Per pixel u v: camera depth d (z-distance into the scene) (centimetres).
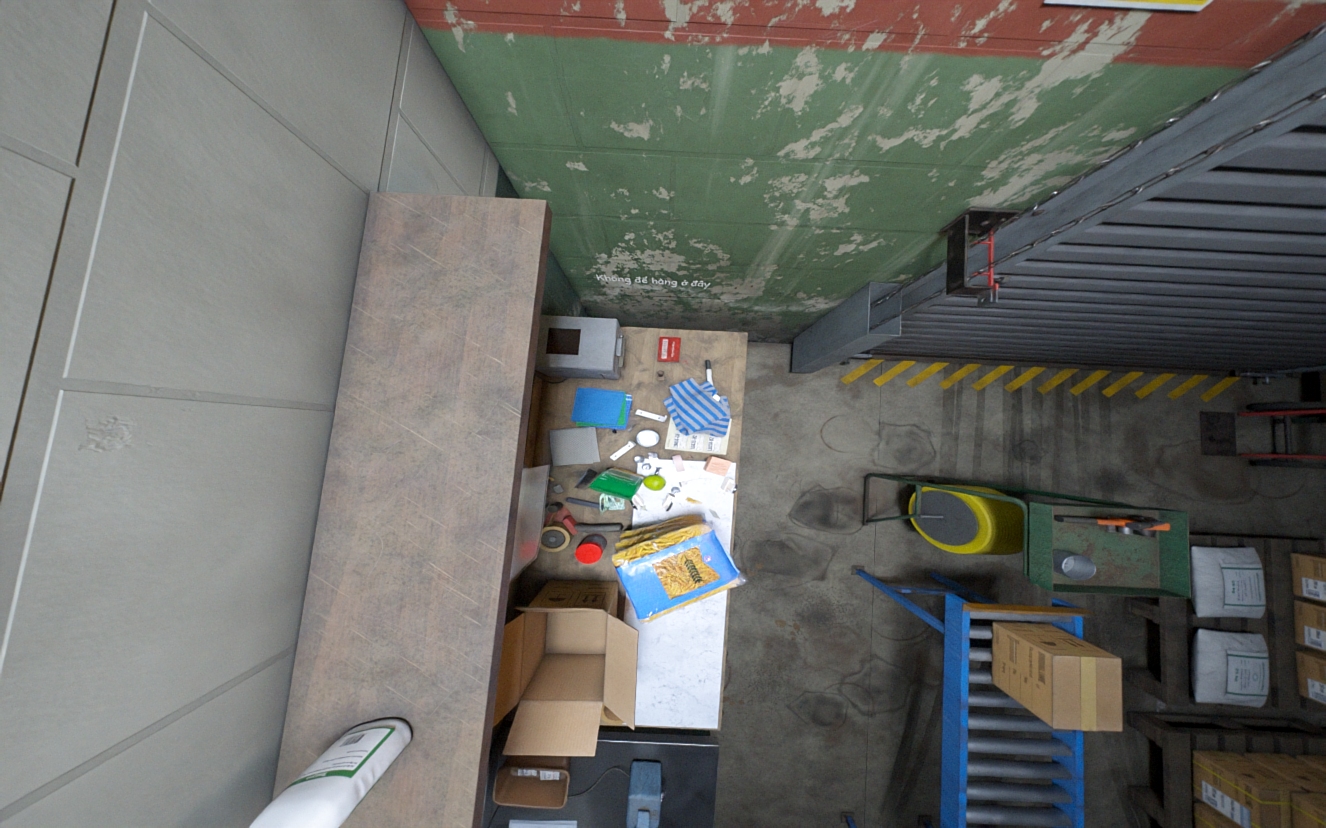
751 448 180.4
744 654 172.5
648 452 98.3
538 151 65.6
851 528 177.6
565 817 90.8
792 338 174.9
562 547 90.9
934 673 172.5
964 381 184.0
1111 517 97.5
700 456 98.3
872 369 184.1
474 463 38.3
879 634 173.7
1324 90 36.7
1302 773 147.4
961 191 70.7
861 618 174.2
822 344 141.3
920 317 129.3
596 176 71.3
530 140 63.2
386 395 38.8
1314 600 162.5
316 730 36.1
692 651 93.8
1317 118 48.9
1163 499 179.9
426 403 38.8
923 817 166.7
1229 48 44.3
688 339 100.9
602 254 102.0
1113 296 105.7
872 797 167.8
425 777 35.8
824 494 178.9
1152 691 163.9
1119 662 96.8
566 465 97.8
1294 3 39.7
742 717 170.2
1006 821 110.1
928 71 48.6
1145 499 179.9
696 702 92.8
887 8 41.8
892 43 45.4
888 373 184.0
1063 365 183.3
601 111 56.9
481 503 38.0
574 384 99.6
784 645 173.0
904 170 66.1
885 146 61.0
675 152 64.4
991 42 44.8
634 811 81.3
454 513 37.9
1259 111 48.2
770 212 79.9
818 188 71.7
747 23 44.0
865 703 171.1
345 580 37.2
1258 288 97.7
